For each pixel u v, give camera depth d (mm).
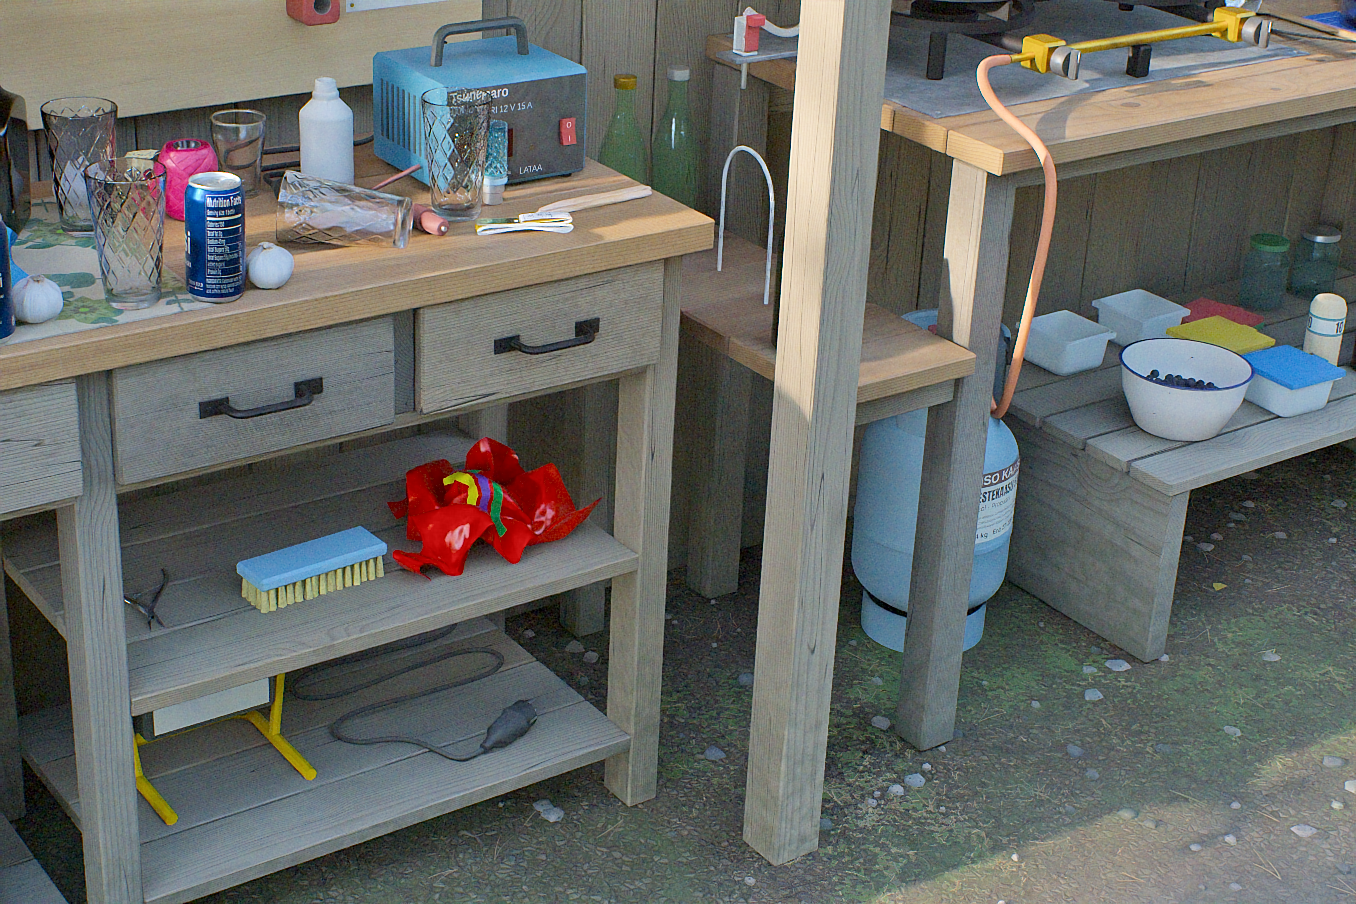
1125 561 3250
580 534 2748
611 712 2845
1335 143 3949
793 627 2620
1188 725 3115
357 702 2858
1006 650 3282
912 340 2767
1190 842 2852
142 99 2593
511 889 2695
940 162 3451
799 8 3172
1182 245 3872
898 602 3211
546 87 2579
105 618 2296
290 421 2314
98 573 2271
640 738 2826
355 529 2637
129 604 2532
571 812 2850
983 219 2696
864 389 2642
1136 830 2871
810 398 2496
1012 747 3038
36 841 2741
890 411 2740
